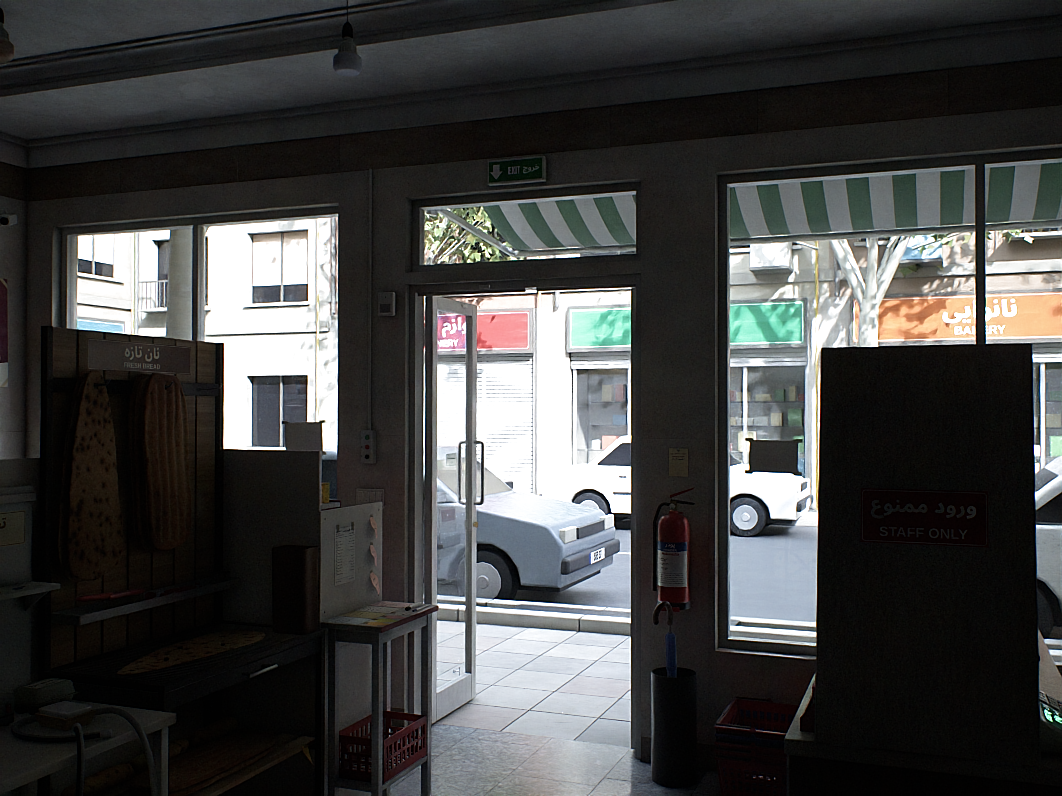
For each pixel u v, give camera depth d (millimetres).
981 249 4519
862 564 2331
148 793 3192
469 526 6005
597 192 5148
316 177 5651
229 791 3979
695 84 4896
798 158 4733
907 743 2232
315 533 3857
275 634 3727
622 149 5032
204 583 3874
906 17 4351
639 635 5010
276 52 4855
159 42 5009
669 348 4936
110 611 3277
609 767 4885
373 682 3773
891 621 2288
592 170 5086
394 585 5446
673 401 4926
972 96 4474
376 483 5493
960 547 2266
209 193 5904
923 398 2350
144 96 5461
